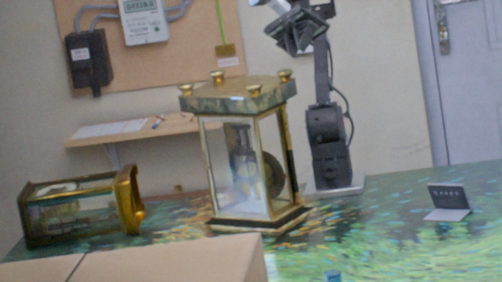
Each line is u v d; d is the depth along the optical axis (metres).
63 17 4.161
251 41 4.148
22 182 4.294
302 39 2.875
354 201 3.161
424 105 4.184
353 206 3.126
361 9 4.104
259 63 4.161
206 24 4.135
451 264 2.677
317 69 3.313
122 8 4.086
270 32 2.925
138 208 3.301
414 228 2.916
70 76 4.199
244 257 1.666
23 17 4.183
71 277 1.693
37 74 4.217
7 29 4.194
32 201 3.144
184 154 4.238
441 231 2.871
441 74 4.260
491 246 2.740
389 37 4.116
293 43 2.915
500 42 4.221
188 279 1.620
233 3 4.116
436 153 4.305
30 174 4.287
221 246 1.719
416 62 4.126
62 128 4.248
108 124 4.189
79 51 4.088
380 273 2.688
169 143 4.234
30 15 4.180
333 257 2.817
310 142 3.191
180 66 4.168
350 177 3.236
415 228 2.915
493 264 2.642
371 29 4.115
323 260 2.809
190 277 1.626
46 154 4.269
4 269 1.760
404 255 2.766
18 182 4.295
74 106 4.230
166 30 4.099
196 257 1.693
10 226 4.328
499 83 4.253
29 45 4.200
